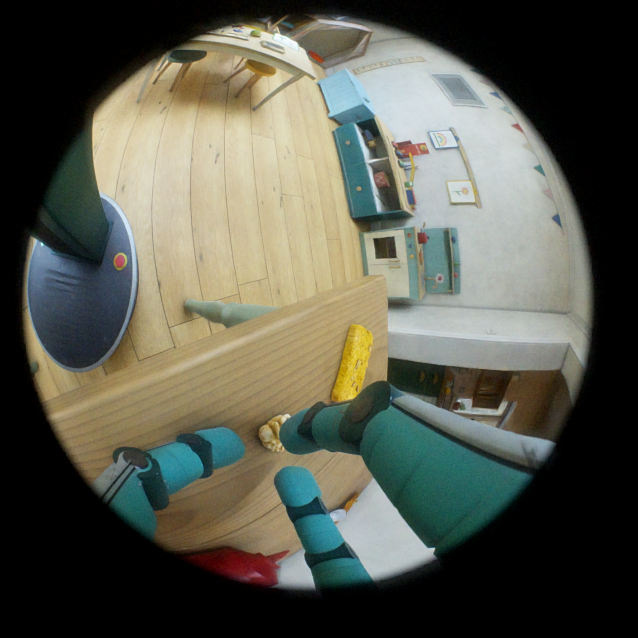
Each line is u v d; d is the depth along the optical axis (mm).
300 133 1150
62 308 181
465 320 1261
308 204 1261
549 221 506
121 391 50
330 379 163
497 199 964
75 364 208
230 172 816
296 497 58
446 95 696
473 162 986
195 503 61
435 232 1518
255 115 837
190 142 605
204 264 788
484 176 969
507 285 1128
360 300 195
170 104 406
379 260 1712
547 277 704
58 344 155
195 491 65
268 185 1004
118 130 248
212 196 771
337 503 225
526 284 948
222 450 64
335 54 1025
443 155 1181
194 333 765
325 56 1113
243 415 100
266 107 879
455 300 1577
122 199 439
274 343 117
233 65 519
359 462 254
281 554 62
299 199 1196
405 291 1619
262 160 948
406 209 1361
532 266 851
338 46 795
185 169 635
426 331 1227
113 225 311
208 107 590
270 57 310
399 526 182
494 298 1262
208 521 60
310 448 66
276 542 109
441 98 774
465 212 1269
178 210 659
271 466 114
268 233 1039
